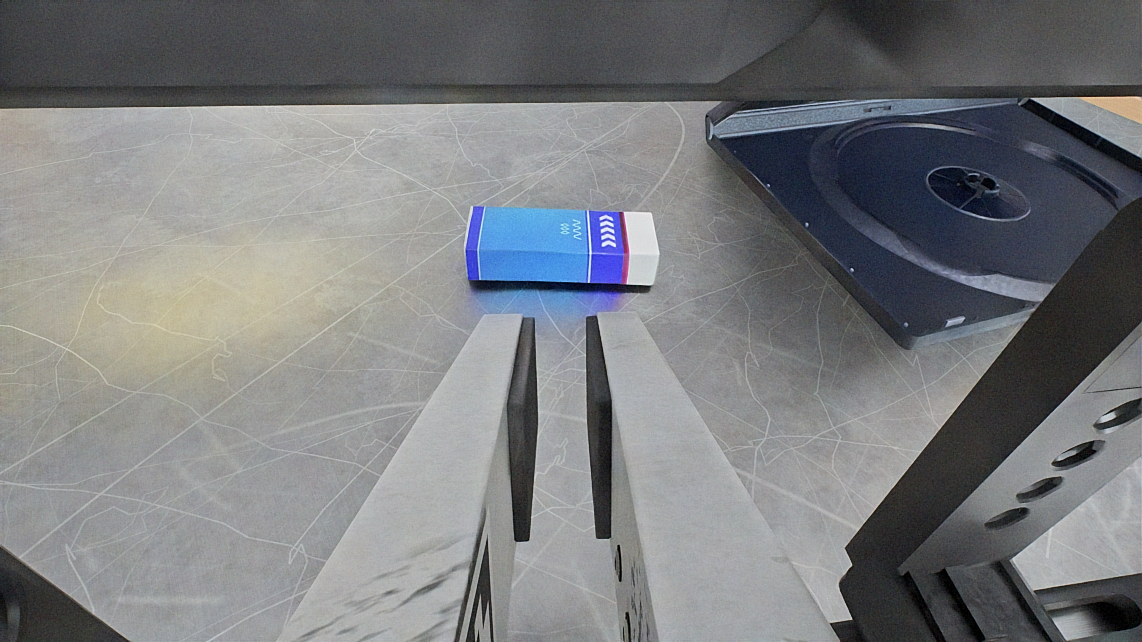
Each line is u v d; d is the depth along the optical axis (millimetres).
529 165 250
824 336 189
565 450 153
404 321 182
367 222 216
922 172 267
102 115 256
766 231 228
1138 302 58
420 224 217
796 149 274
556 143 265
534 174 246
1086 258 62
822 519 144
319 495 140
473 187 236
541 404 163
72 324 172
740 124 277
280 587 125
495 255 187
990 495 81
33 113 254
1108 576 139
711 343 184
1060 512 90
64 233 200
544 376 170
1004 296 208
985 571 100
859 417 167
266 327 177
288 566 128
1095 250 61
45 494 136
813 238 217
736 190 247
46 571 124
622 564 62
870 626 97
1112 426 73
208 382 161
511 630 122
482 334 92
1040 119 315
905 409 170
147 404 155
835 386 175
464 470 55
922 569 97
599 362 83
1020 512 89
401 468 56
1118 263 59
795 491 149
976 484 78
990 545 95
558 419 160
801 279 209
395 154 250
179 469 143
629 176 249
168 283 187
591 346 89
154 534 131
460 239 212
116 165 231
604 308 192
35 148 235
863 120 292
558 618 125
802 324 193
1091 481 83
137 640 117
